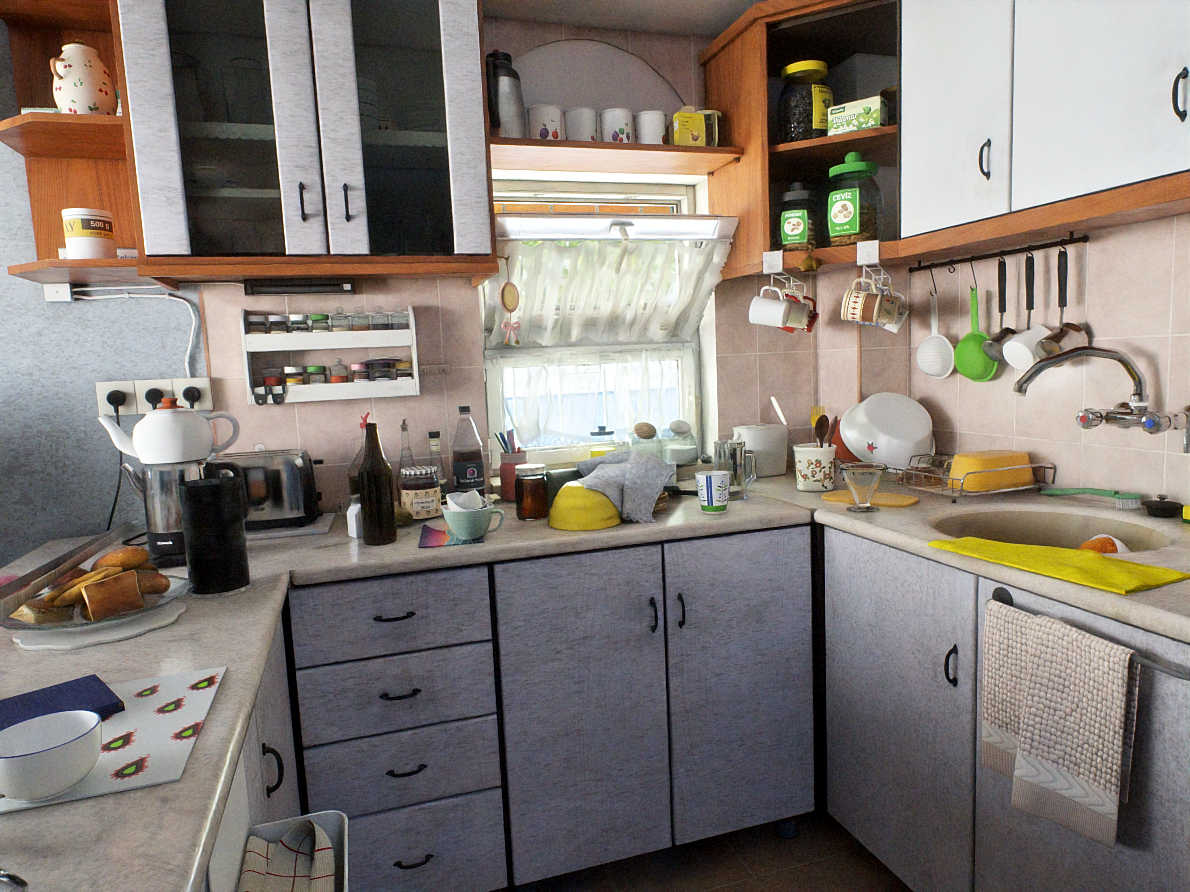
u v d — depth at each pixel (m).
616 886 1.889
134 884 0.593
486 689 1.688
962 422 2.216
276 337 1.968
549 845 1.771
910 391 2.411
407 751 1.648
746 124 2.117
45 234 1.851
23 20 1.768
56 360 1.893
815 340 2.541
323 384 2.014
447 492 2.219
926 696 1.591
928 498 1.940
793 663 1.926
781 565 1.888
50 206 1.848
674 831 1.874
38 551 1.792
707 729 1.869
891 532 1.615
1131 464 1.742
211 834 0.671
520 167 2.167
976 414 2.164
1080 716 1.177
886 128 1.939
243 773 0.940
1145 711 1.139
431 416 2.184
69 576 1.209
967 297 2.162
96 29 1.830
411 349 2.129
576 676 1.750
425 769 1.664
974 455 1.931
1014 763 1.323
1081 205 1.450
